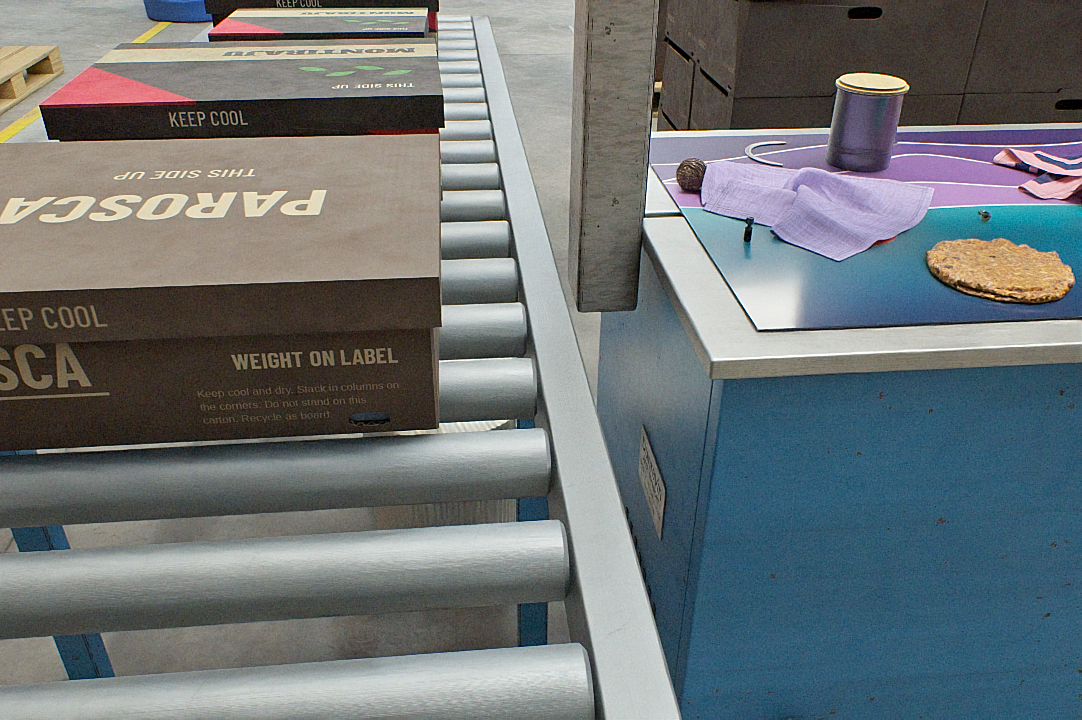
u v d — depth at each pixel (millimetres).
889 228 947
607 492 590
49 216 642
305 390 600
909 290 823
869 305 796
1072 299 810
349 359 591
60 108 907
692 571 888
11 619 502
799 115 2242
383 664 454
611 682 458
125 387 585
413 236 616
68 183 702
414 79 1010
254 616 520
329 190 694
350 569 519
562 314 809
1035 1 2157
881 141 1093
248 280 553
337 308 564
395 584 520
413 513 1510
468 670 449
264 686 440
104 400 588
